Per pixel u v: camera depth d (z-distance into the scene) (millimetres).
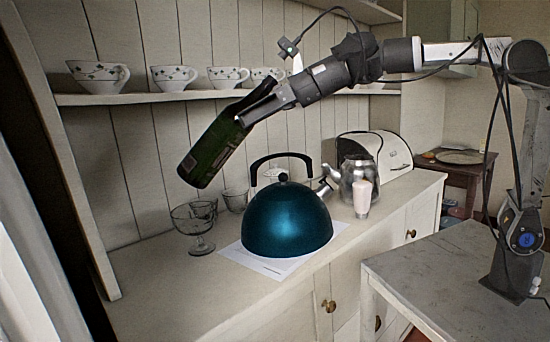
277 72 768
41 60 464
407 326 1313
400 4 1186
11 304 128
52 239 544
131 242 636
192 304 454
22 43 345
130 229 630
